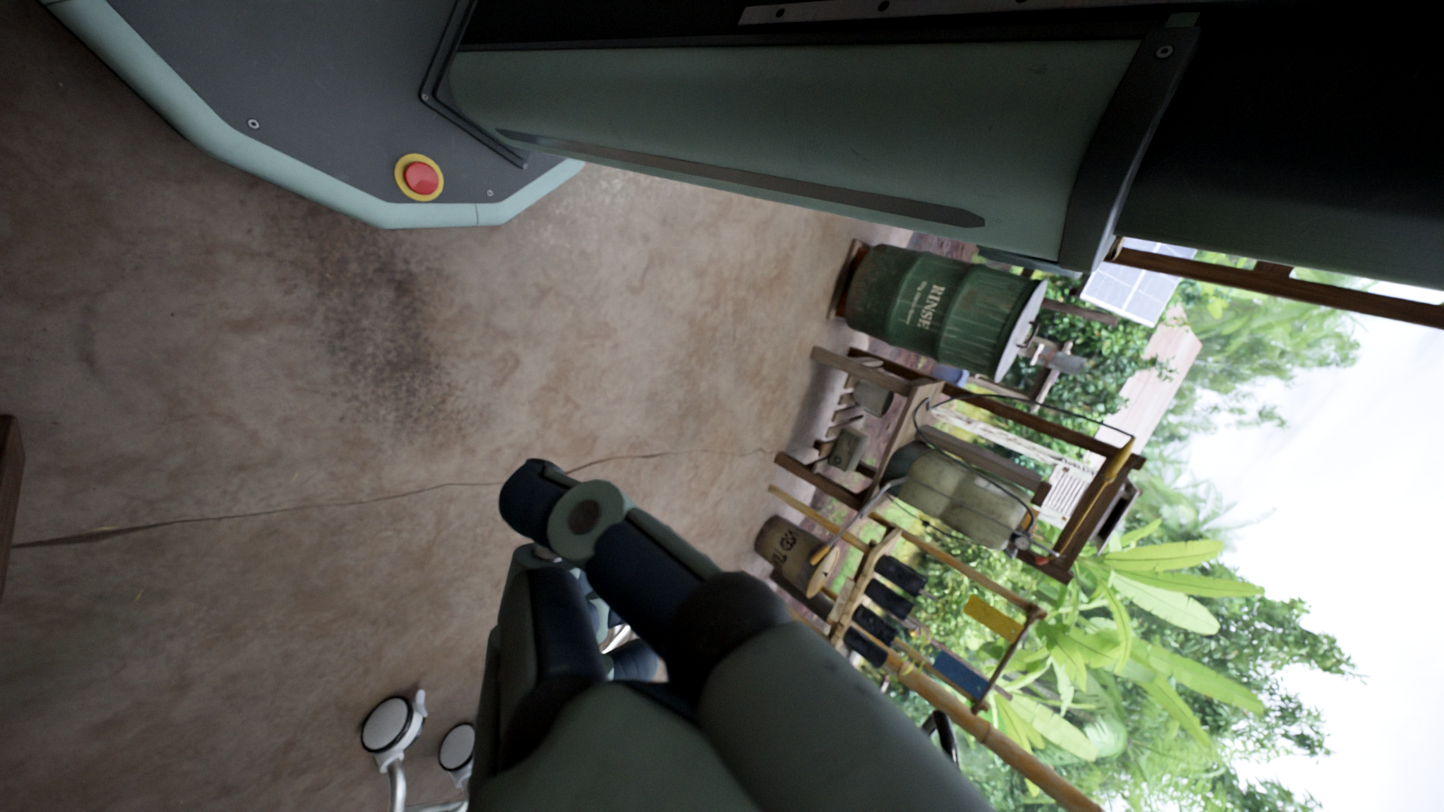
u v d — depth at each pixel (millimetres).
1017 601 1868
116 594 651
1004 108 188
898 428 1743
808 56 242
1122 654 8388
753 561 2448
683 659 58
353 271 703
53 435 553
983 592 7212
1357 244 162
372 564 910
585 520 76
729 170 316
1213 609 19001
